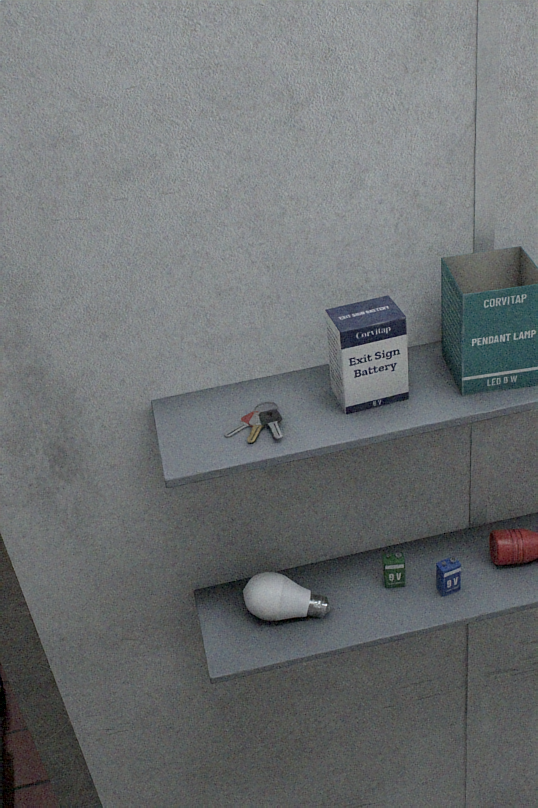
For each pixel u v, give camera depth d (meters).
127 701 1.289
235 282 0.969
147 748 1.352
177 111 0.862
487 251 0.965
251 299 0.984
